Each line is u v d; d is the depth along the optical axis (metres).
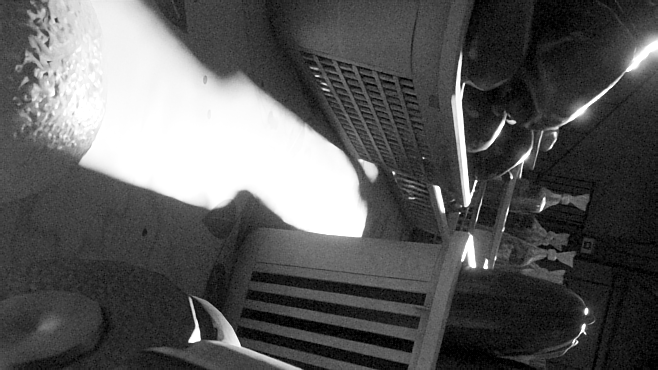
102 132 0.293
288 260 0.443
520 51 0.410
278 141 0.483
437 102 0.423
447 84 0.381
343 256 0.433
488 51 0.399
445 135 0.456
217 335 0.078
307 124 0.533
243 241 0.461
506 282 0.444
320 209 0.620
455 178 0.555
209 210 0.404
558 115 0.456
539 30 0.449
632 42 0.457
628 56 0.458
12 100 0.156
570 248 8.993
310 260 0.439
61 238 0.283
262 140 0.455
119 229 0.320
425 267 0.416
